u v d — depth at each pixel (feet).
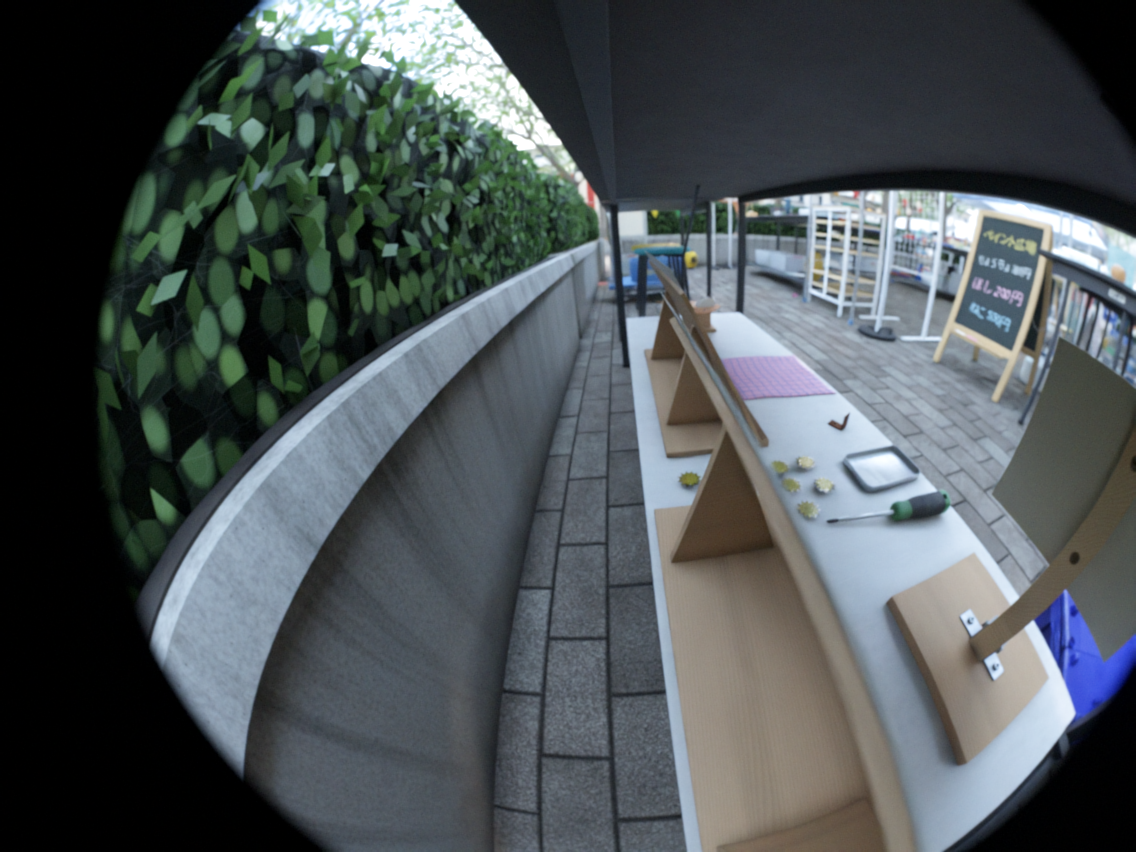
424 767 0.431
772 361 2.667
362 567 0.613
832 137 0.920
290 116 0.313
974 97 0.262
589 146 1.223
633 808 0.649
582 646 1.402
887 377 3.872
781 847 0.175
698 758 0.502
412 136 1.014
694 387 1.754
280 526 0.366
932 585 0.790
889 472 1.399
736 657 0.759
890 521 1.144
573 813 0.607
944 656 0.550
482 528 1.413
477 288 1.969
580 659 1.336
